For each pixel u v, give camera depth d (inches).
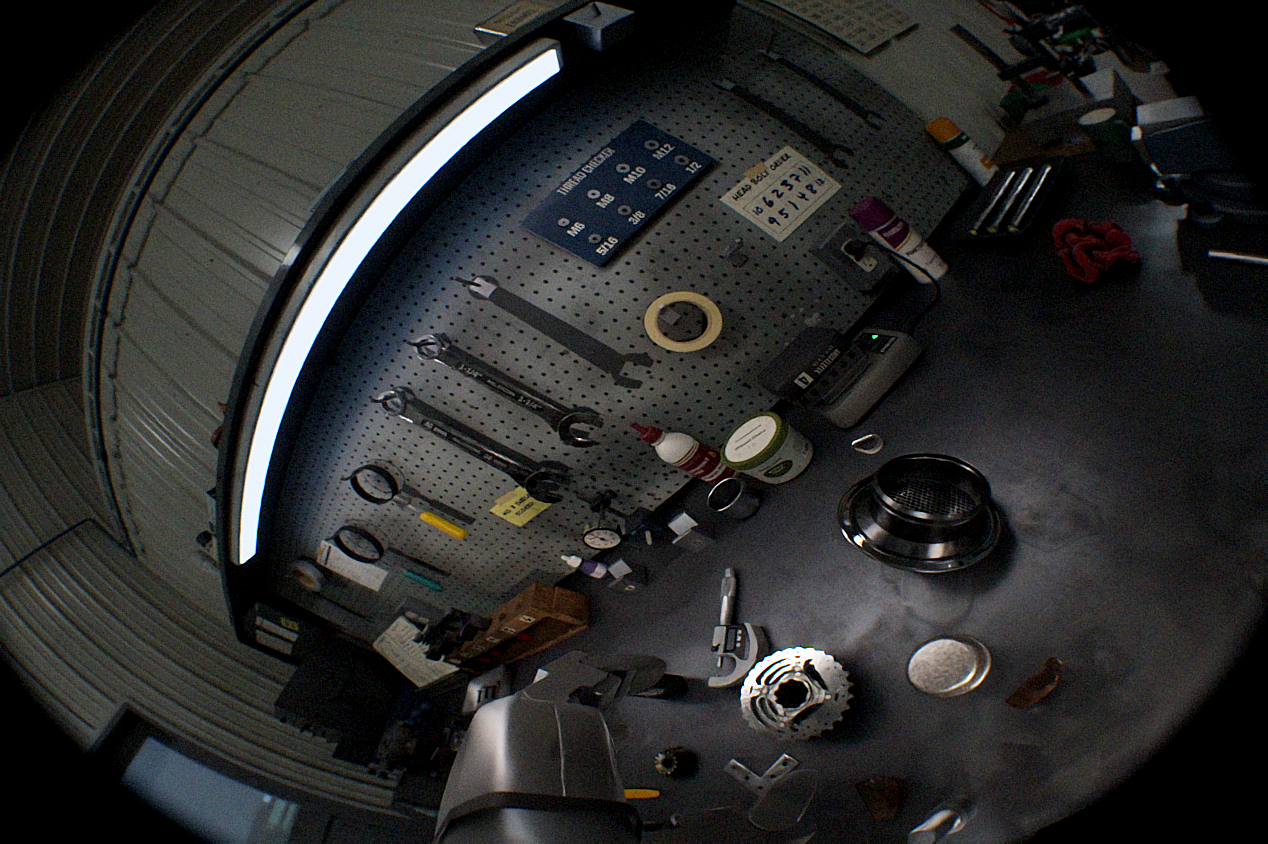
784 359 18.81
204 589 36.87
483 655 28.95
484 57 9.12
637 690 4.81
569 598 24.33
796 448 18.51
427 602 31.93
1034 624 4.71
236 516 18.34
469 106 10.83
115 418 24.41
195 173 15.69
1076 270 8.34
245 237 19.55
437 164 13.27
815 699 7.23
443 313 21.69
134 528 32.65
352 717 23.69
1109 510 4.80
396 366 22.78
